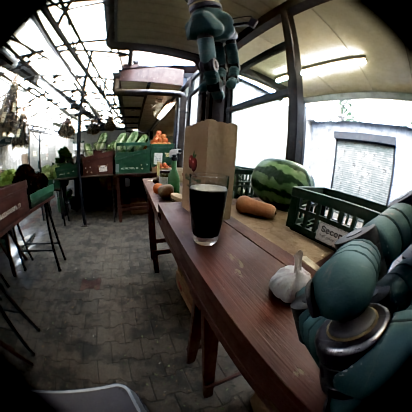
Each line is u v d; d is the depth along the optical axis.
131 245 1.934
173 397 0.462
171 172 0.878
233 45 0.306
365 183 2.944
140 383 0.509
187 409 0.398
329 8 0.328
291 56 0.606
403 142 1.780
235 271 0.259
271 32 0.828
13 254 1.136
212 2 0.193
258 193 0.640
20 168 0.801
